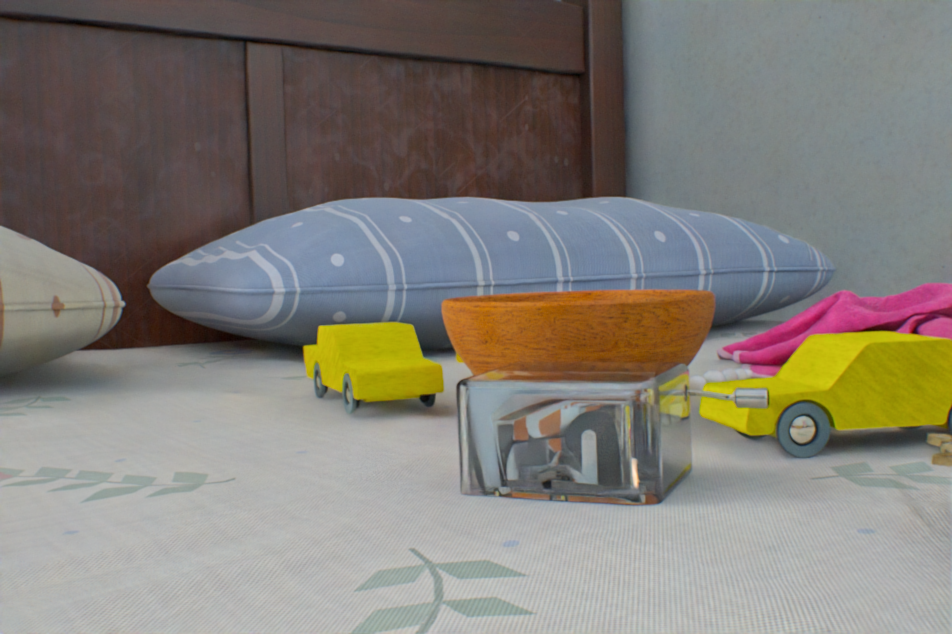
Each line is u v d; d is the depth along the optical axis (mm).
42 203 1033
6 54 1011
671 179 1393
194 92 1118
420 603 234
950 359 371
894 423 369
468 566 258
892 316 586
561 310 406
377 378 484
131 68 1079
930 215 1092
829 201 1193
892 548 255
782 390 369
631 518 291
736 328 1020
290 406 547
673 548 263
